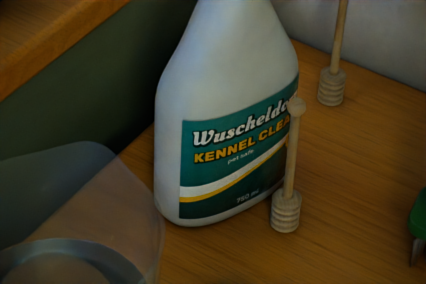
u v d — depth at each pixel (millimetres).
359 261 780
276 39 737
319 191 829
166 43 936
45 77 799
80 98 852
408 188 836
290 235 795
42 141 829
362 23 928
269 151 784
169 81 728
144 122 958
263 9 712
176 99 725
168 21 924
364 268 775
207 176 761
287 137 796
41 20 767
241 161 769
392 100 912
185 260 773
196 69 716
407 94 918
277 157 797
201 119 728
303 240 792
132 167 840
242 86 730
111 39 857
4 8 776
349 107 903
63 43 779
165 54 942
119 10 850
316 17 951
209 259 775
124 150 855
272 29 729
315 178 840
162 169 768
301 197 788
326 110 899
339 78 887
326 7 940
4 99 748
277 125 774
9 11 773
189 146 741
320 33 958
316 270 772
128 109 924
